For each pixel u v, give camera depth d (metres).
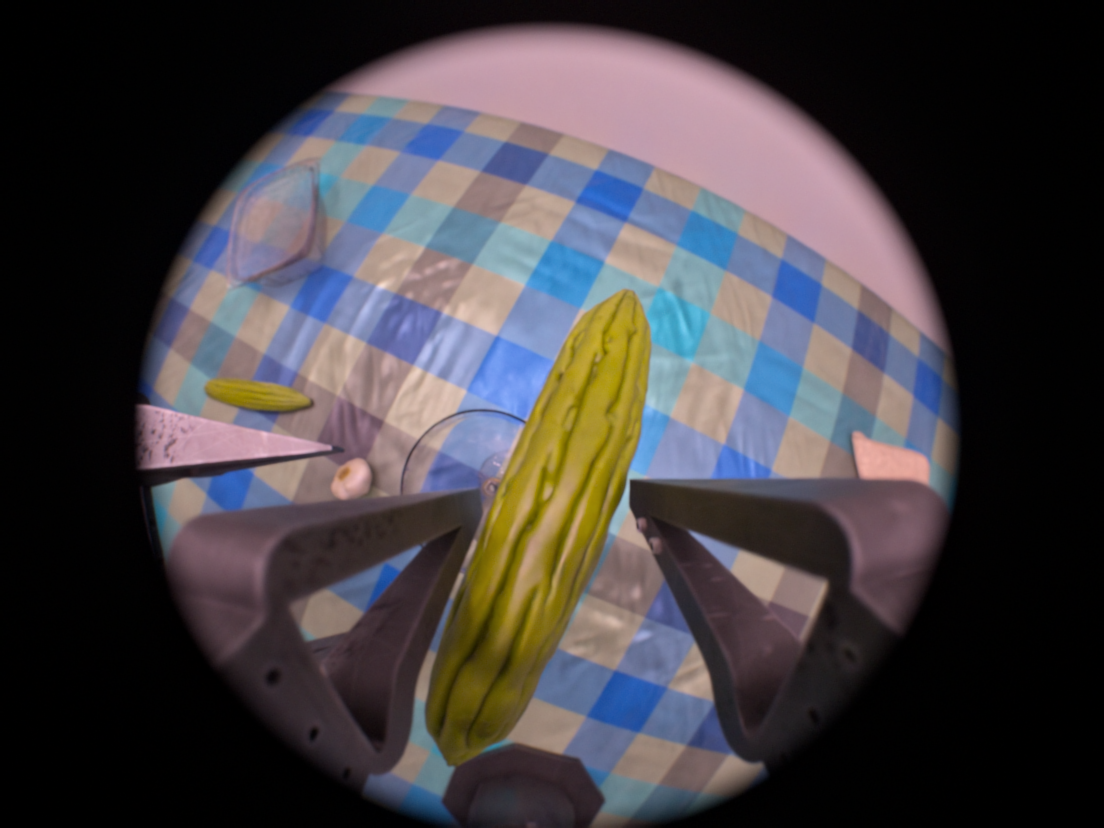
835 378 0.373
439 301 0.380
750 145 0.306
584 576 0.084
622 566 0.349
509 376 0.370
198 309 0.382
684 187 0.401
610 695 0.332
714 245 0.391
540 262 0.386
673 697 0.331
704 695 0.331
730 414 0.367
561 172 0.402
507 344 0.374
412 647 0.057
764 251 0.391
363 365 0.372
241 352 0.374
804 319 0.381
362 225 0.393
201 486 0.354
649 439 0.364
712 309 0.381
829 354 0.377
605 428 0.092
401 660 0.053
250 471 0.357
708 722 0.327
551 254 0.387
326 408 0.366
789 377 0.372
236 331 0.378
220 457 0.072
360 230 0.392
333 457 0.360
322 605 0.341
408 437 0.363
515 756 0.314
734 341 0.377
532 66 0.317
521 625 0.076
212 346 0.376
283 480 0.357
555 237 0.390
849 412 0.368
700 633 0.059
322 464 0.359
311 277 0.385
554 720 0.329
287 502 0.354
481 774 0.310
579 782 0.309
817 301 0.385
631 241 0.390
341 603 0.342
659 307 0.380
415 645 0.058
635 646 0.339
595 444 0.089
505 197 0.397
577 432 0.090
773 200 0.360
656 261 0.387
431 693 0.074
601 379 0.097
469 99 0.398
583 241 0.389
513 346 0.374
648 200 0.398
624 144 0.390
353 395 0.368
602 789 0.316
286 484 0.356
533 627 0.075
